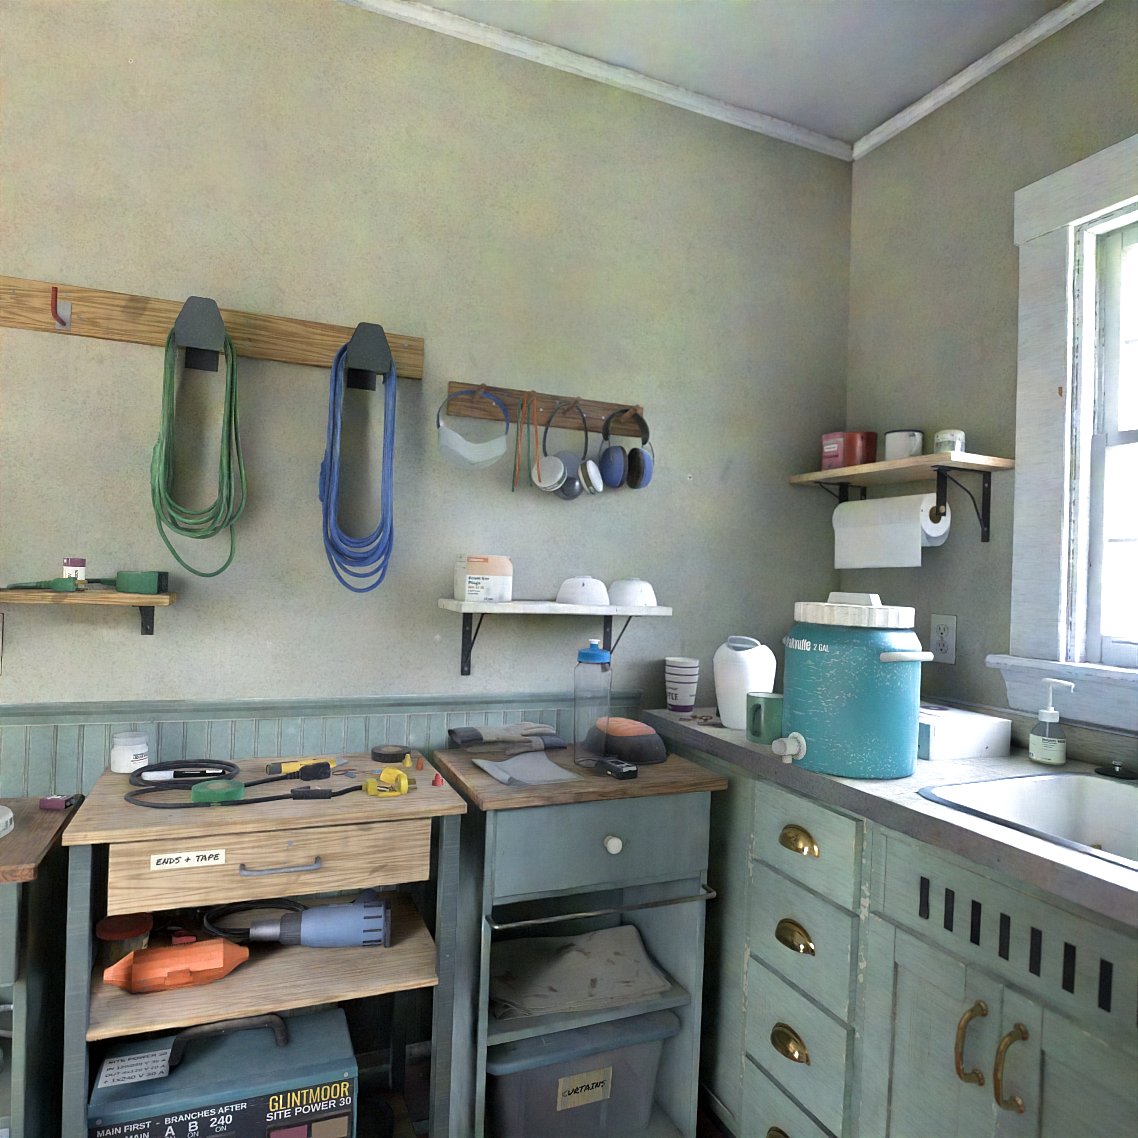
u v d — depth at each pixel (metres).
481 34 1.723
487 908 1.350
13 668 1.391
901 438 1.787
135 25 1.464
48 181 1.410
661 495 1.922
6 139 1.383
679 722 1.751
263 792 1.287
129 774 1.356
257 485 1.555
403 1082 1.599
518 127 1.774
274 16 1.564
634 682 1.893
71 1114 1.059
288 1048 1.292
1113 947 0.892
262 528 1.559
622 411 1.820
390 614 1.660
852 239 2.157
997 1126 0.994
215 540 1.525
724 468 1.996
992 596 1.707
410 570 1.677
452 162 1.712
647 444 1.907
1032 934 0.985
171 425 1.448
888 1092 1.166
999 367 1.713
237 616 1.541
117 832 1.077
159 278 1.484
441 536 1.704
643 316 1.902
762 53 1.797
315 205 1.598
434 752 1.637
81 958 1.065
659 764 1.594
